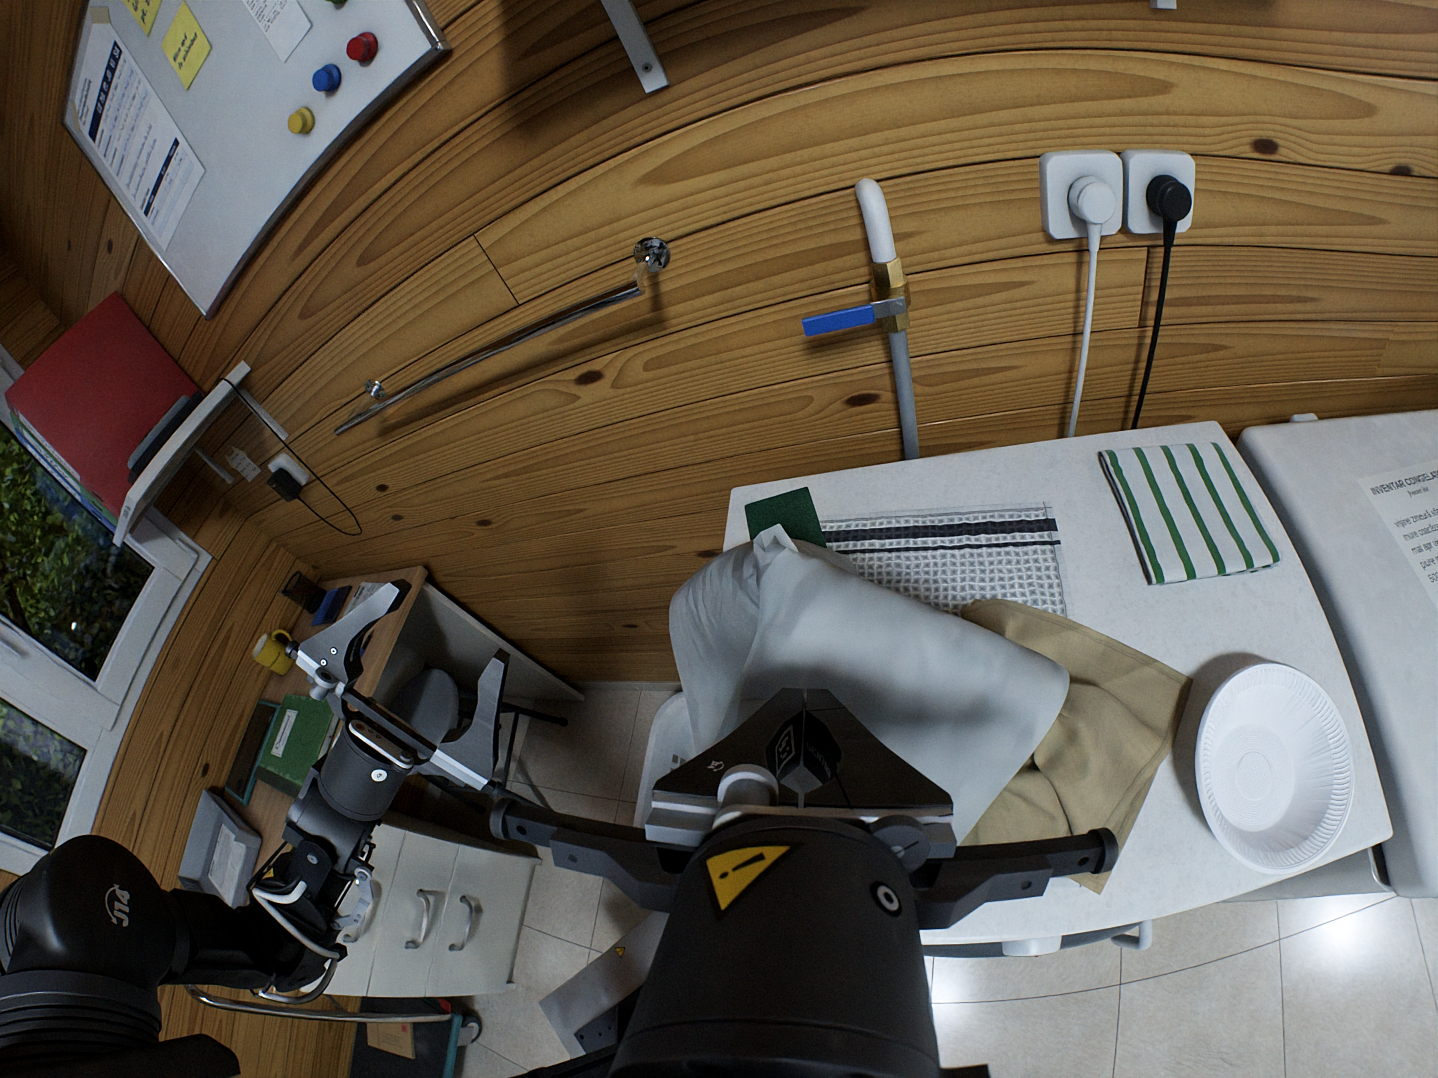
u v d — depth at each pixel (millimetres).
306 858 230
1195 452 346
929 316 436
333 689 260
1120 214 288
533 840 123
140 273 409
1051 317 403
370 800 254
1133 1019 464
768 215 386
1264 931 408
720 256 424
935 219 359
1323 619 211
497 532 862
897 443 576
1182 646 277
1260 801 181
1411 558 165
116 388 453
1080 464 412
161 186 299
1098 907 207
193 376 599
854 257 404
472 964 861
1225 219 252
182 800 685
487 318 505
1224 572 278
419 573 975
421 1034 789
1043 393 475
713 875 84
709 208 387
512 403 607
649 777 1022
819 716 170
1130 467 373
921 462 495
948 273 396
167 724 705
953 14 215
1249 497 294
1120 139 246
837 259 409
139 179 278
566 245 429
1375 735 146
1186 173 232
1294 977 302
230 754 848
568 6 245
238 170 316
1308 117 131
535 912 1103
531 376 568
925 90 272
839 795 122
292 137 301
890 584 421
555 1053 820
